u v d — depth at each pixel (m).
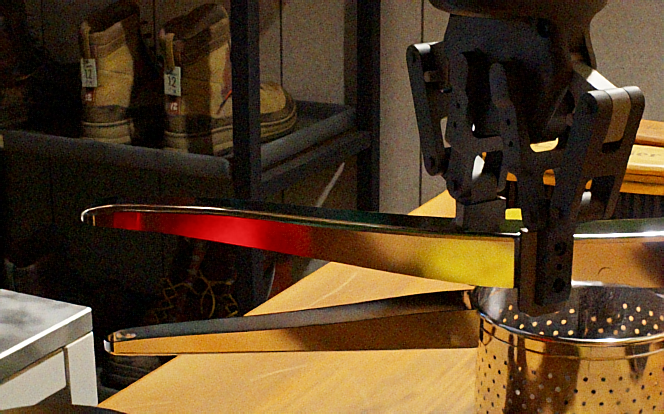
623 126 0.506
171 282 2.152
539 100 0.527
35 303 0.851
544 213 0.538
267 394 0.654
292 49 2.172
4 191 2.544
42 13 2.394
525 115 0.534
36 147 1.939
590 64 0.520
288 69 2.185
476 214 0.588
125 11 1.974
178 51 1.840
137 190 2.391
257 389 0.659
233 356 0.700
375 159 2.110
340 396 0.651
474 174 0.587
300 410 0.635
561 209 0.523
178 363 0.689
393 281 0.811
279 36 2.177
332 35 2.131
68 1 2.358
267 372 0.680
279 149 1.891
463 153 0.573
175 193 2.354
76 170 2.446
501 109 0.539
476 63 0.553
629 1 1.894
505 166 0.543
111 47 1.914
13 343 0.785
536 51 0.523
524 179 0.541
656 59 1.897
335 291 0.795
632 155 0.916
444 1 0.527
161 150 1.839
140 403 0.643
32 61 2.107
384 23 2.084
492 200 0.591
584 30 0.520
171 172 1.837
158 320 2.103
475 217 0.588
